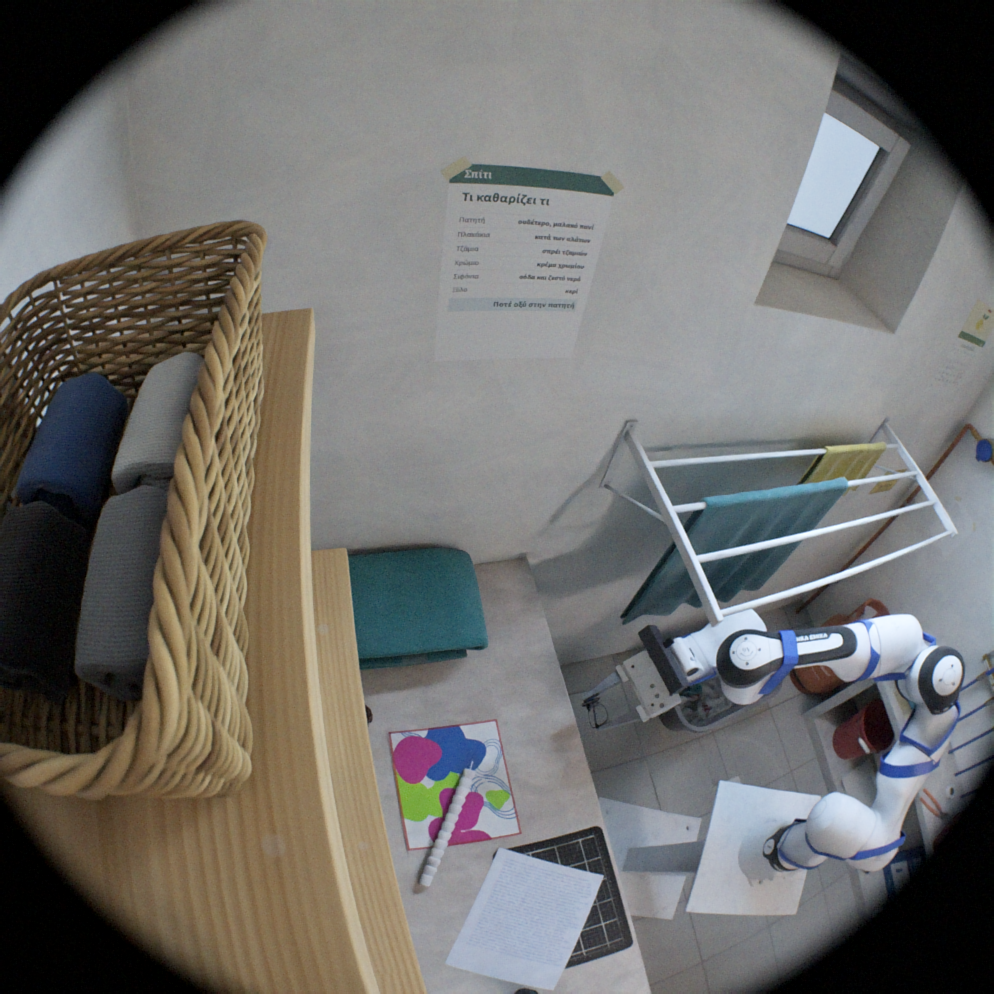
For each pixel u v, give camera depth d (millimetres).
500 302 673
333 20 326
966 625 1262
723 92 445
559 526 1152
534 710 990
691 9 347
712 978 1108
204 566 148
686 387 880
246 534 235
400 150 475
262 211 489
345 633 598
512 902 724
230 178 443
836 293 917
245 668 199
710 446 1039
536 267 638
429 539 1082
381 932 375
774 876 773
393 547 1078
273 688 207
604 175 540
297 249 542
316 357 676
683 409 926
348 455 840
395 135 458
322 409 751
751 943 1198
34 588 157
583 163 525
